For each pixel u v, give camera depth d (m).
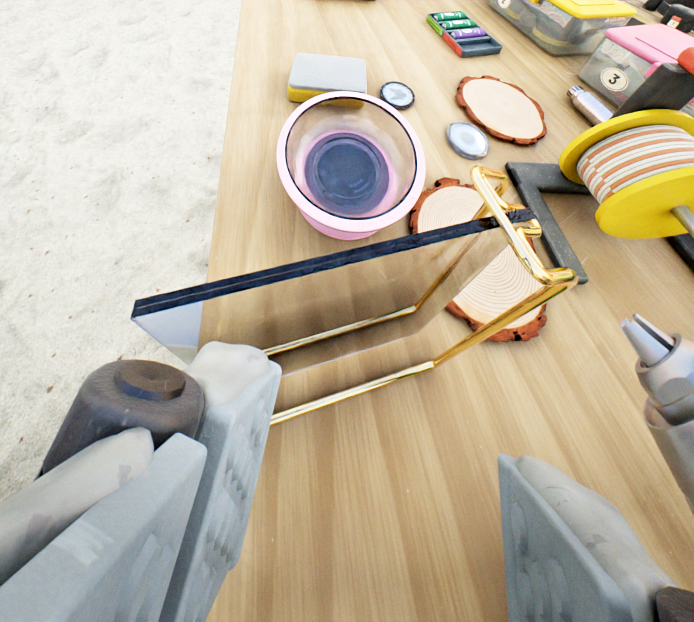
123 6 1.877
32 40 1.535
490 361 0.201
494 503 0.157
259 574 0.138
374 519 0.151
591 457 0.172
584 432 0.179
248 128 0.341
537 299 0.111
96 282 0.765
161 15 1.825
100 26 1.682
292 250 0.245
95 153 1.053
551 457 0.171
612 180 0.234
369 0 0.634
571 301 0.232
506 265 0.242
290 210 0.271
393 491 0.158
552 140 0.361
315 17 0.558
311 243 0.250
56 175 0.980
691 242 0.264
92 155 1.046
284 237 0.252
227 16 1.876
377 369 0.194
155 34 1.660
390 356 0.199
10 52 1.448
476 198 0.287
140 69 1.421
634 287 0.242
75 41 1.555
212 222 0.901
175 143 1.111
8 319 0.697
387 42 0.508
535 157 0.339
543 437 0.176
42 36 1.568
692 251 0.258
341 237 0.254
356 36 0.516
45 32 1.598
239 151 0.316
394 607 0.134
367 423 0.176
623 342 0.214
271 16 0.548
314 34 0.510
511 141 0.350
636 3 1.456
